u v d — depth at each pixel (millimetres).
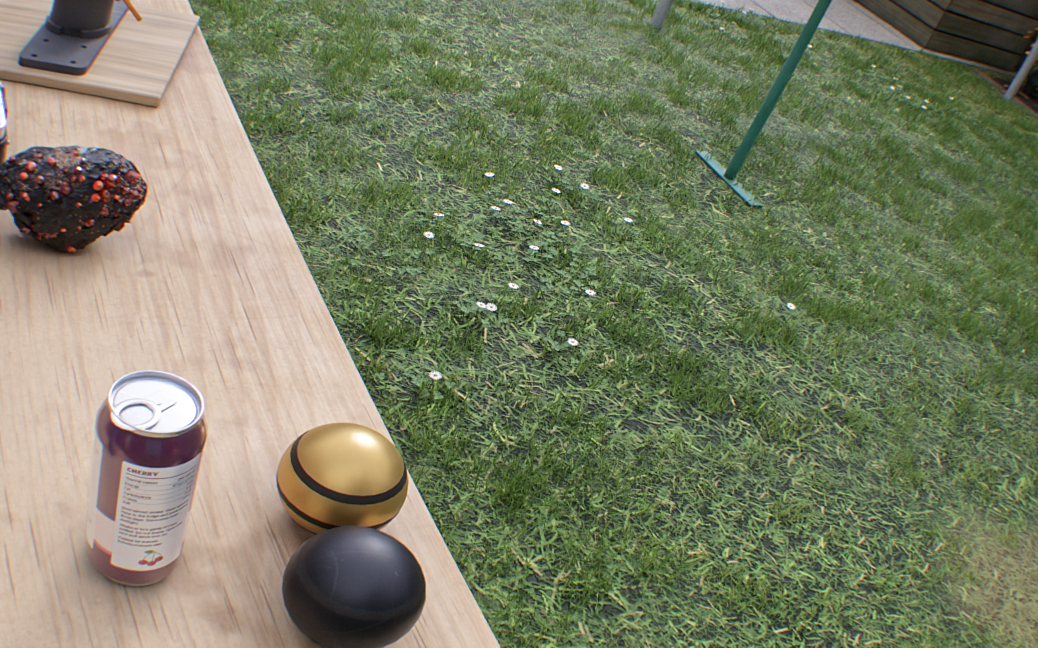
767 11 4288
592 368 1875
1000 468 2025
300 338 766
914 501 1847
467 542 1457
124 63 992
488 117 2570
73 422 629
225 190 889
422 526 657
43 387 643
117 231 763
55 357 668
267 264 824
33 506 567
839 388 2074
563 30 3262
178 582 562
